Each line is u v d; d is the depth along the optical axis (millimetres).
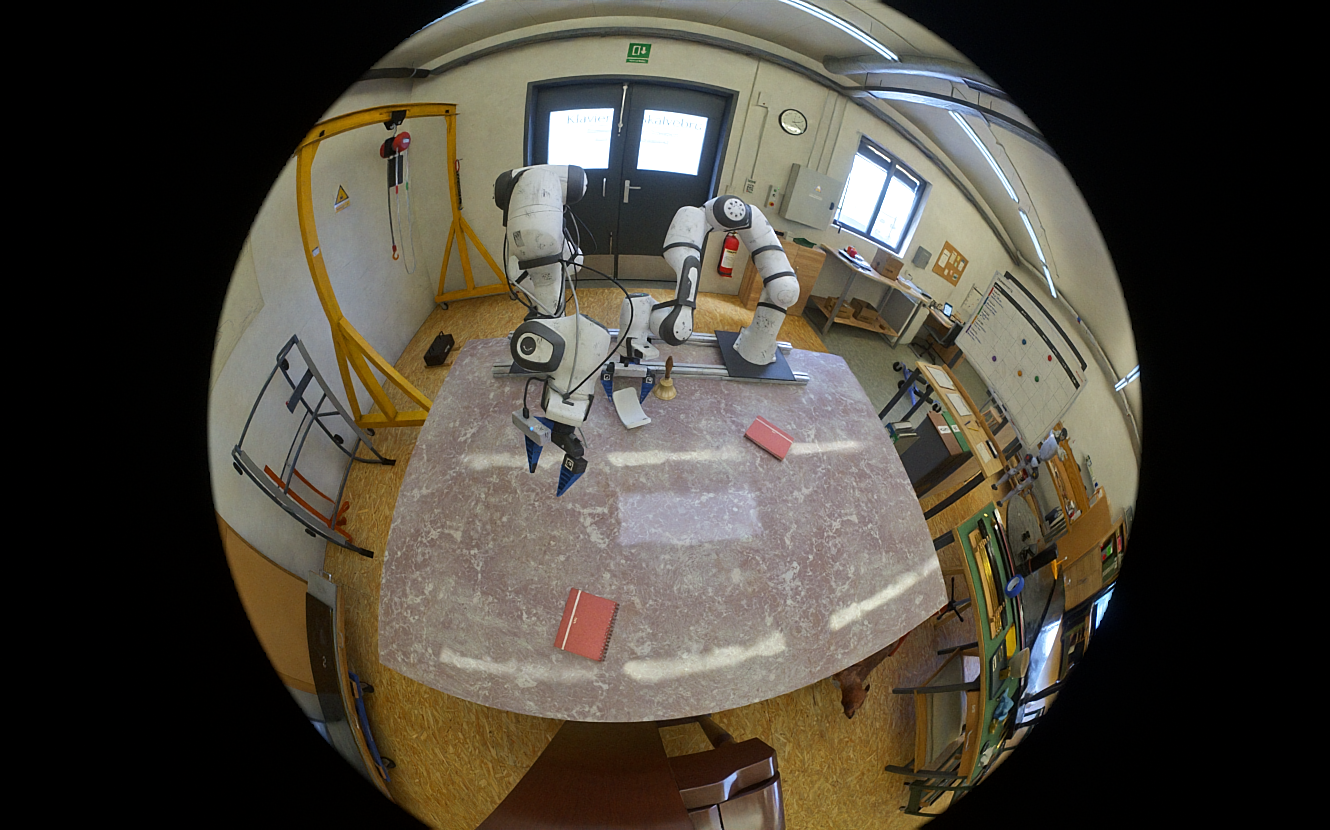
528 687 419
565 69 943
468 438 785
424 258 2000
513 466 760
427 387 1764
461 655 416
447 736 486
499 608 522
